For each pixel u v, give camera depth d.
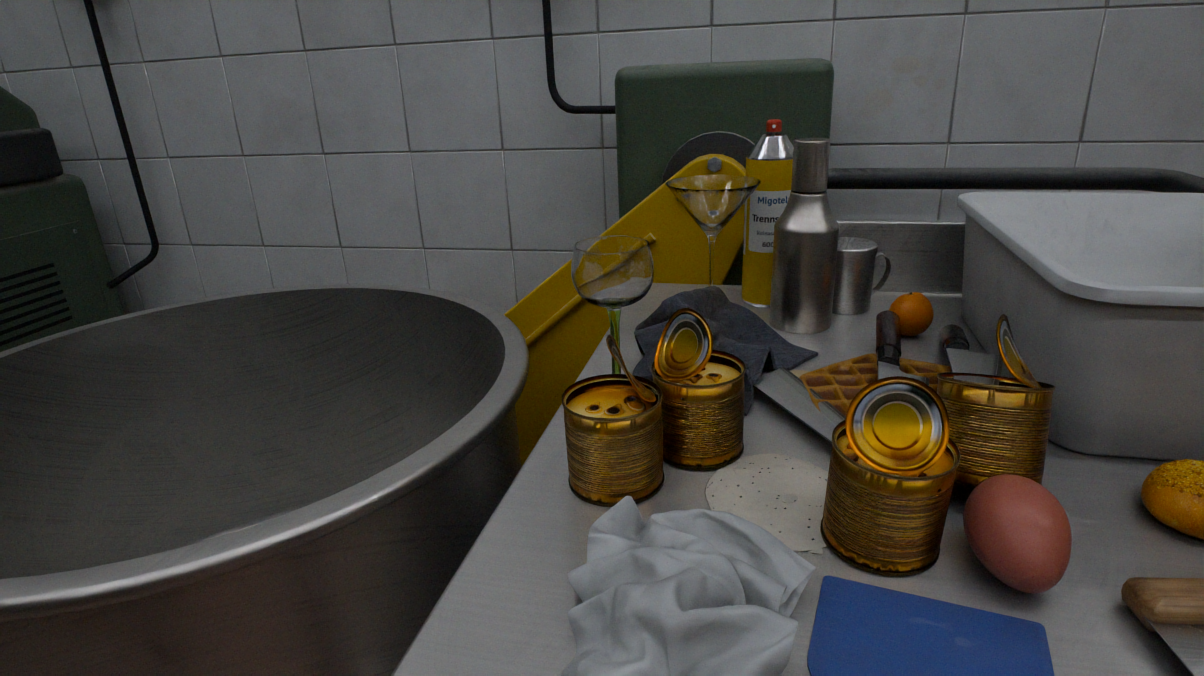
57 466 0.927
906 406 0.428
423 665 0.391
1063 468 0.545
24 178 1.374
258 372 1.099
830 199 1.251
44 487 0.912
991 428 0.479
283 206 1.525
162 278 1.683
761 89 0.984
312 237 1.538
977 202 0.836
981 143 1.161
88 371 0.950
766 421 0.638
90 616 0.475
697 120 1.020
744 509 0.510
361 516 0.530
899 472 0.419
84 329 0.937
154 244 1.598
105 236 1.676
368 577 0.575
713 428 0.551
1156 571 0.433
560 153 1.336
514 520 0.515
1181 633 0.372
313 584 0.542
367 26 1.329
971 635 0.391
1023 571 0.400
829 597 0.424
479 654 0.397
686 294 0.796
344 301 1.075
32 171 1.388
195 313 1.031
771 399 0.649
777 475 0.548
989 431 0.479
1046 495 0.419
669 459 0.574
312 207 1.509
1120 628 0.392
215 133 1.496
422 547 0.615
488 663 0.391
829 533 0.465
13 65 1.553
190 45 1.431
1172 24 1.036
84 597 0.446
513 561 0.472
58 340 0.912
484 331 0.930
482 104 1.335
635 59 1.239
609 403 0.545
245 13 1.377
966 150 1.169
